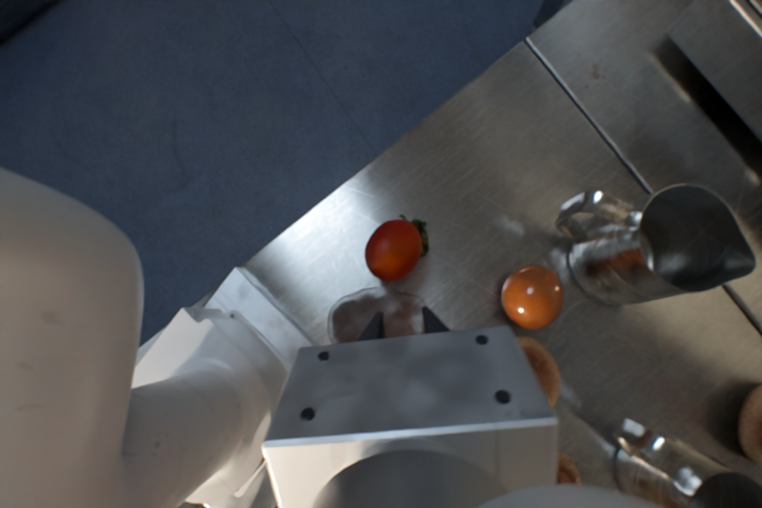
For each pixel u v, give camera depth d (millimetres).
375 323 246
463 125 439
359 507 103
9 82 1534
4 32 1540
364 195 435
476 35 1426
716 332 390
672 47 435
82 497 150
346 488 112
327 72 1446
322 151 1403
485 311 408
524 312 356
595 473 379
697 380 385
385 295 418
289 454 142
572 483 359
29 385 135
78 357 146
